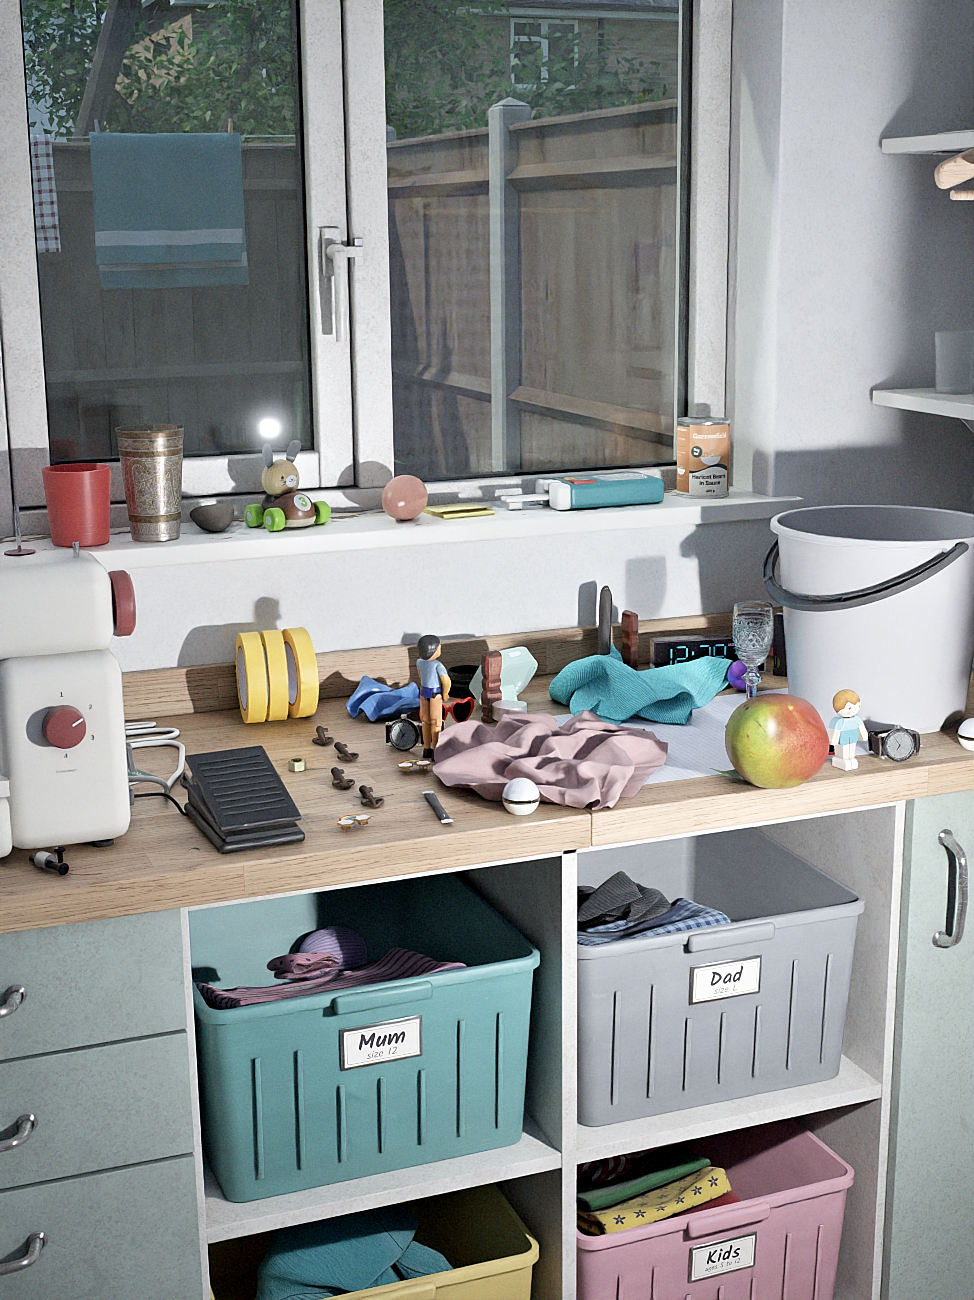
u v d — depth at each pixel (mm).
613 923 2328
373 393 2416
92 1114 1738
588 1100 2023
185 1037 1756
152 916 1716
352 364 2413
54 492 2169
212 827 1786
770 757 1858
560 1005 1938
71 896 1666
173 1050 1754
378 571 2326
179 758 2046
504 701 2155
